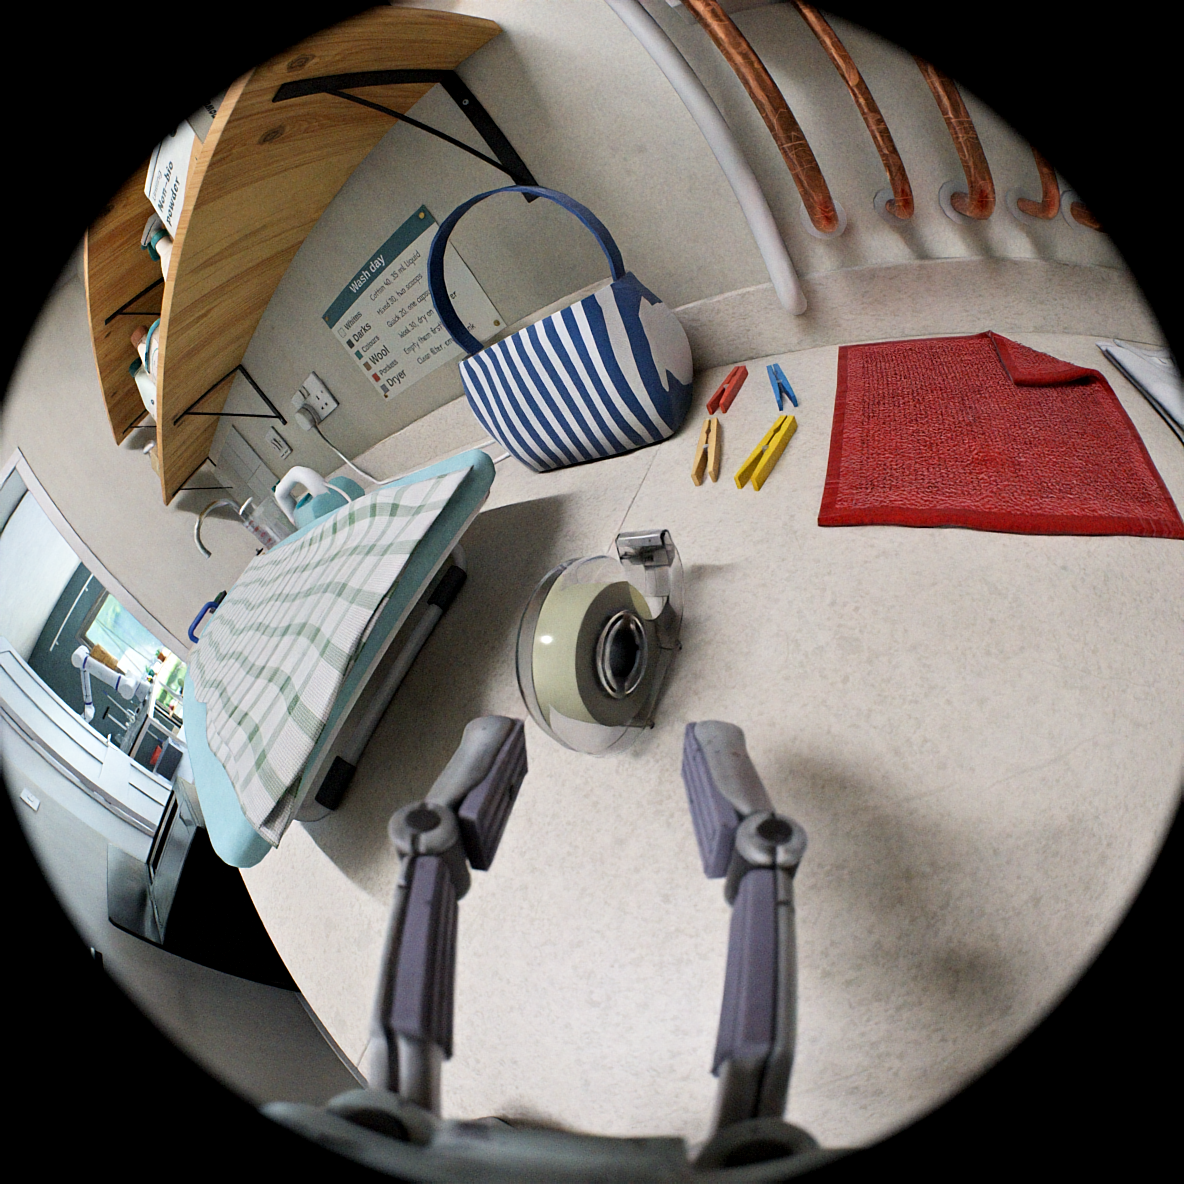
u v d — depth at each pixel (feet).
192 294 0.916
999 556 0.465
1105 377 0.453
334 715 0.608
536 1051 0.331
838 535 0.654
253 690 0.721
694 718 0.581
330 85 0.410
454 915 0.181
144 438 3.253
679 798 0.513
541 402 1.092
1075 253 0.403
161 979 1.302
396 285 1.463
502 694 0.793
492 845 0.237
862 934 0.298
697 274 1.117
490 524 1.299
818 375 1.002
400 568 0.672
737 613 0.661
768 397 1.039
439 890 0.168
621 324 0.913
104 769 3.495
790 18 0.300
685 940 0.384
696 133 0.735
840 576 0.605
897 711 0.439
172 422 1.853
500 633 0.918
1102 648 0.293
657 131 0.762
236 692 0.783
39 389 1.652
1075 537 0.390
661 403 1.009
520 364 1.023
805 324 1.066
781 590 0.646
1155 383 0.295
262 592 1.288
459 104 0.756
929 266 0.734
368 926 0.554
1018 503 0.468
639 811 0.526
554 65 0.617
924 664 0.453
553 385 1.038
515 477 1.453
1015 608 0.411
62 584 8.128
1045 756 0.289
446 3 0.370
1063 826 0.227
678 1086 0.249
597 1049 0.315
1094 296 0.431
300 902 0.646
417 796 0.718
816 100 0.516
